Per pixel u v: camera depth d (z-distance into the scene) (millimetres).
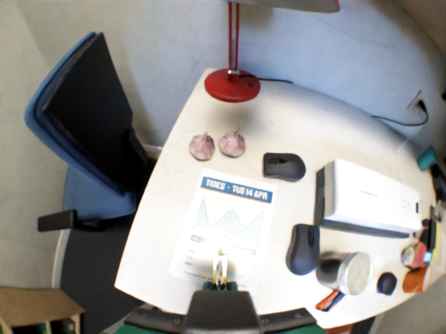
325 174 281
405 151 359
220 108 403
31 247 568
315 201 302
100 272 862
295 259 234
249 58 423
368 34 180
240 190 310
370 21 134
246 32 344
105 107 372
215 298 68
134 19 325
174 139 366
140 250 271
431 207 250
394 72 220
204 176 323
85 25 301
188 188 318
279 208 299
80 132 251
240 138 319
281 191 313
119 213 586
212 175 324
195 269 255
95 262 888
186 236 278
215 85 415
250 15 291
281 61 400
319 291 231
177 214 298
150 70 536
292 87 446
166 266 261
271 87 442
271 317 72
